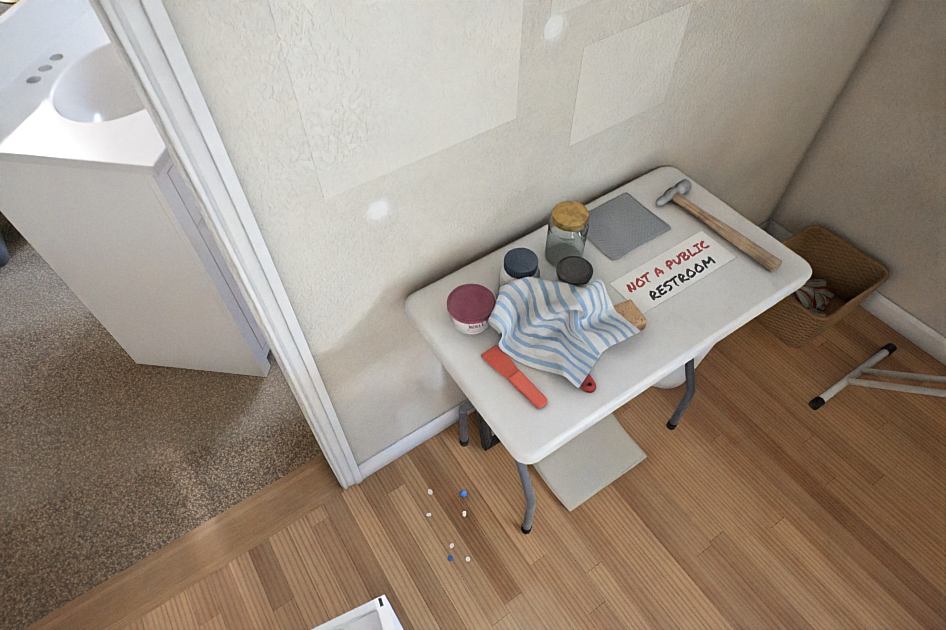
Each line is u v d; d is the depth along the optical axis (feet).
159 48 2.281
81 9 5.447
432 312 4.057
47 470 5.986
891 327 6.887
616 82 4.011
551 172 4.278
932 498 5.715
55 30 5.190
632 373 3.745
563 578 5.302
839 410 6.269
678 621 5.095
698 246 4.388
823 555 5.409
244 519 5.635
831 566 5.354
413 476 5.879
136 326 6.071
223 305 5.557
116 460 6.034
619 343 3.884
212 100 2.554
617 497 5.731
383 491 5.793
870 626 5.076
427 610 5.161
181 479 5.901
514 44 3.285
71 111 4.919
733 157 5.810
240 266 3.198
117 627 5.128
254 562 5.421
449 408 5.996
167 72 2.353
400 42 2.874
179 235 4.825
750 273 4.230
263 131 2.781
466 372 3.764
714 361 6.644
